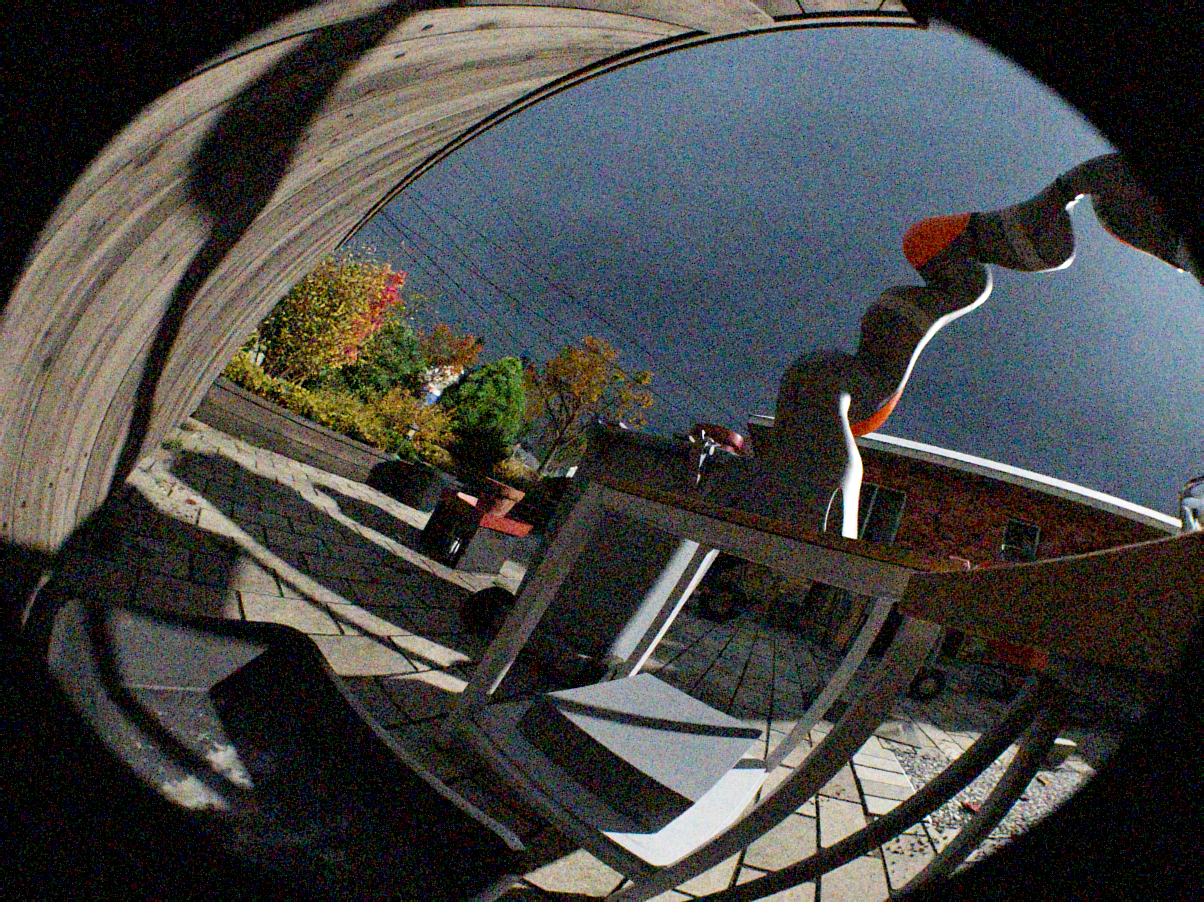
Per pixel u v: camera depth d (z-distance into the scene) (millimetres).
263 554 666
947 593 117
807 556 276
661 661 1206
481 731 347
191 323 358
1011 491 3292
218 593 400
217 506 701
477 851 109
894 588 213
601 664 702
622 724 370
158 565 314
